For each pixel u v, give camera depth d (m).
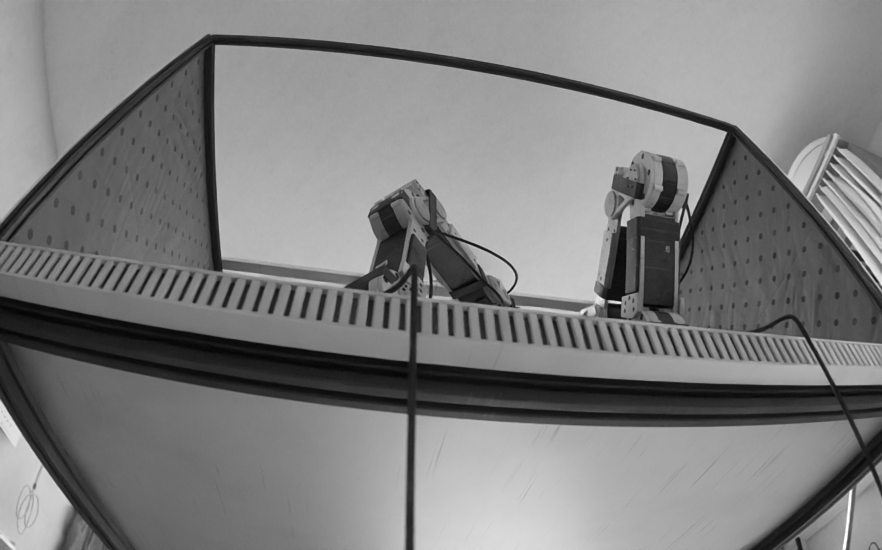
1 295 0.381
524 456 0.544
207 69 1.070
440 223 0.922
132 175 0.816
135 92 0.752
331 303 0.421
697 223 1.343
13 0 1.343
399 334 0.408
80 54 1.727
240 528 0.673
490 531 0.665
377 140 2.066
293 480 0.575
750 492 0.660
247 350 0.421
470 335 0.422
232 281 0.426
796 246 0.939
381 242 0.819
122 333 0.410
